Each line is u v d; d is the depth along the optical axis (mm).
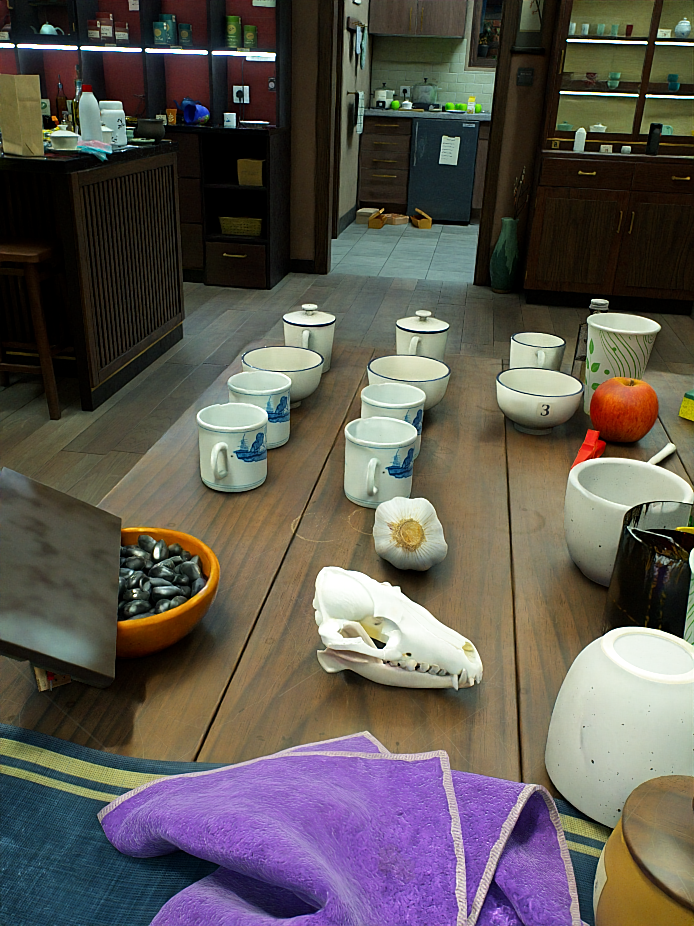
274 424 803
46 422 2713
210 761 440
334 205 5990
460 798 397
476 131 6554
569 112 4343
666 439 875
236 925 308
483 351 3622
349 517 693
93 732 456
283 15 4209
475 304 4405
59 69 4686
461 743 458
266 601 577
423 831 381
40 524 503
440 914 348
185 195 4368
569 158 4394
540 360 934
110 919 355
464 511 710
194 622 506
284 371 869
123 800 396
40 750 441
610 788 391
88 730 457
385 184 6884
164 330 3365
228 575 605
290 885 312
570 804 420
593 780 396
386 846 371
